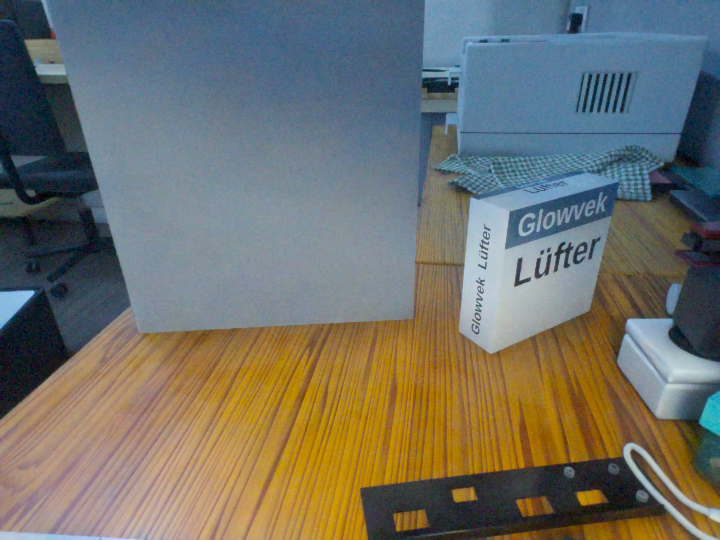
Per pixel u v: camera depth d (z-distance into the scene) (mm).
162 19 288
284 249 359
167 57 297
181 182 332
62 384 333
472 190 737
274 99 311
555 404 304
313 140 324
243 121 316
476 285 344
